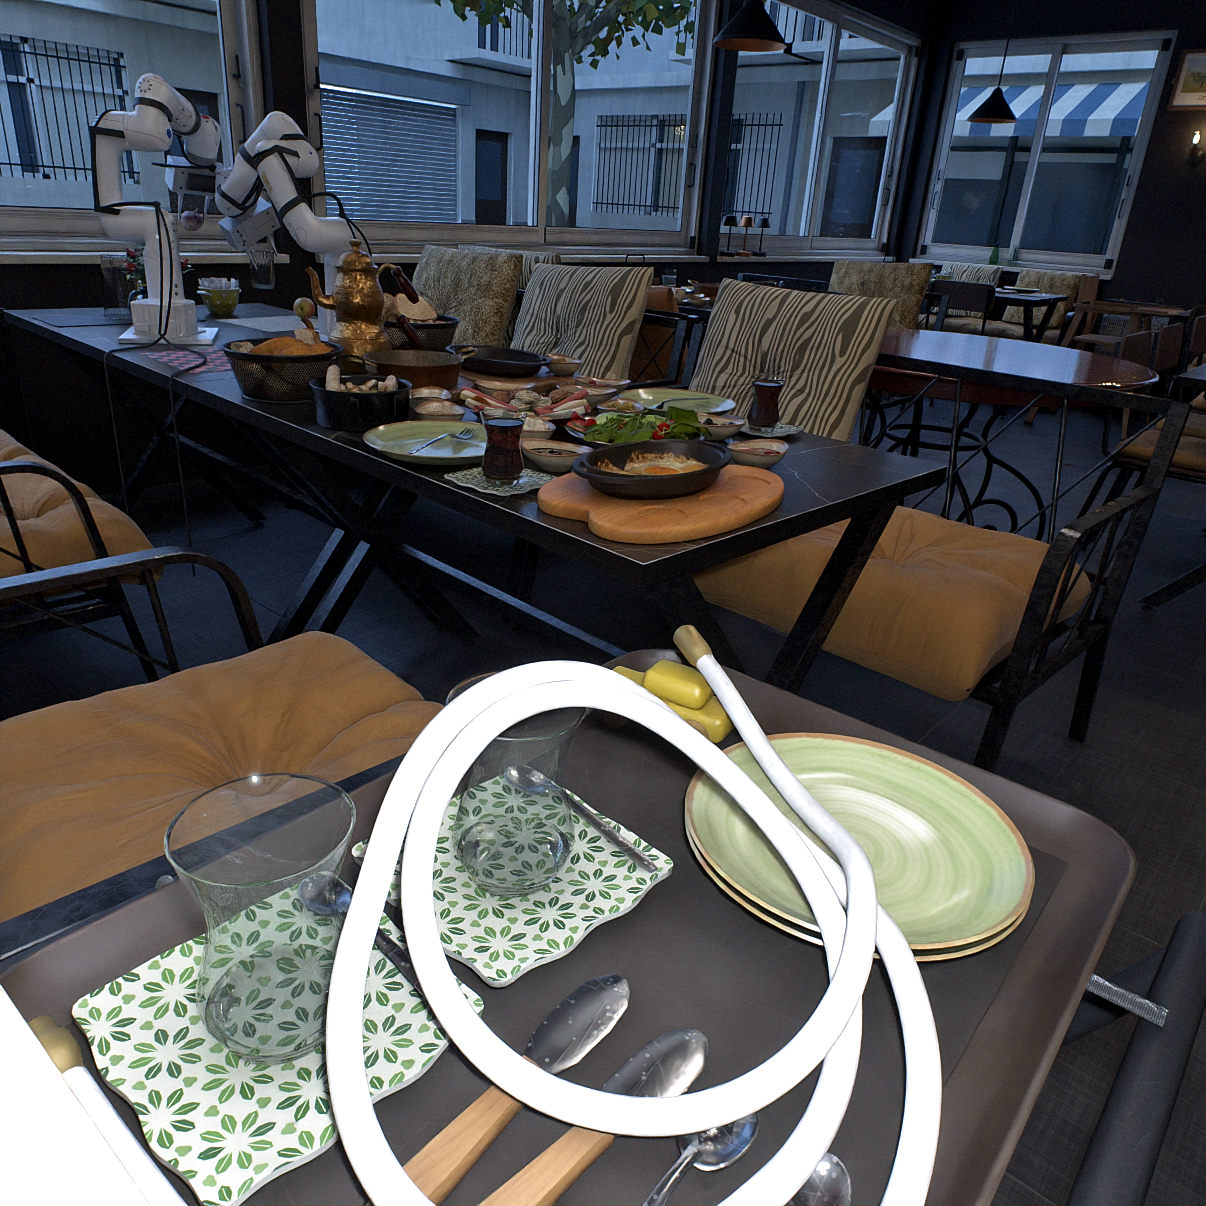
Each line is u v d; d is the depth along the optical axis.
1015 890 0.425
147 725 1.105
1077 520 1.645
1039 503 2.966
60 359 2.968
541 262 3.290
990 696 1.661
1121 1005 0.410
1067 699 2.360
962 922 0.412
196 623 2.470
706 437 1.569
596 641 1.670
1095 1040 1.362
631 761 0.551
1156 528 3.816
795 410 2.259
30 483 1.974
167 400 3.269
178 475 3.383
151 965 0.373
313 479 1.945
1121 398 1.932
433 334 2.121
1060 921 0.445
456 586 1.919
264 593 2.678
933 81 6.811
